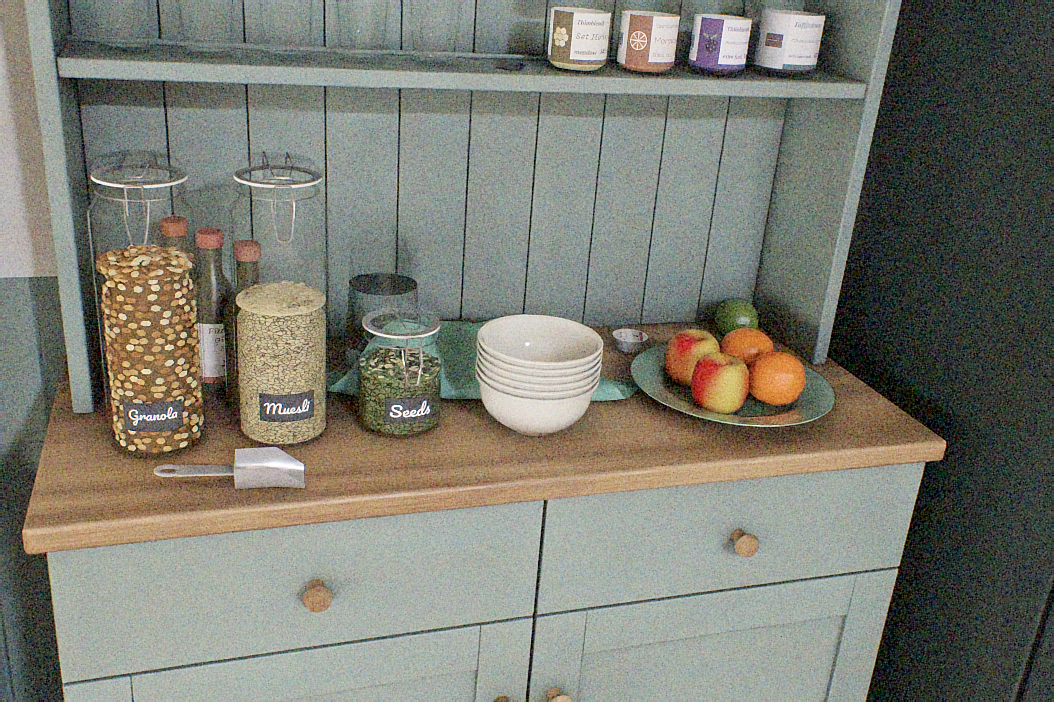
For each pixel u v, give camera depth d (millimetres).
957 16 1337
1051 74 1199
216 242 1204
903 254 1459
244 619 1097
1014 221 1262
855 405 1370
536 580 1212
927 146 1401
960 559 1384
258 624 1105
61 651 1047
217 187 1314
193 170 1297
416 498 1089
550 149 1429
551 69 1251
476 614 1189
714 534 1251
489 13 1330
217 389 1260
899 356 1479
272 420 1128
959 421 1370
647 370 1382
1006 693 1320
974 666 1372
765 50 1322
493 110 1382
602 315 1560
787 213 1528
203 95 1266
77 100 1222
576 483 1144
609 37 1391
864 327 1552
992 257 1299
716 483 1220
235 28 1247
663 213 1522
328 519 1067
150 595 1052
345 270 1409
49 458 1095
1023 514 1274
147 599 1053
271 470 1049
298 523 1058
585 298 1542
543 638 1235
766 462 1216
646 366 1393
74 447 1120
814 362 1485
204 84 1261
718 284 1601
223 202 1324
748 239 1585
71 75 1053
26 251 1294
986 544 1337
